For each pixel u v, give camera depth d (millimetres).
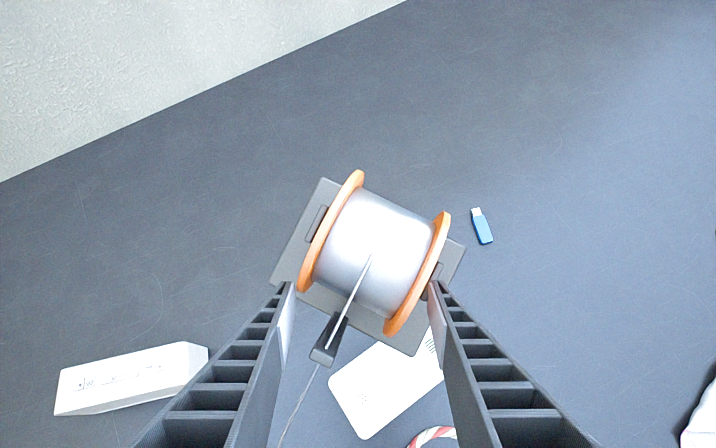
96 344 502
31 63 619
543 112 616
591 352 465
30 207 595
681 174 557
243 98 663
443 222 138
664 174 559
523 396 94
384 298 137
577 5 712
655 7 699
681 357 457
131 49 682
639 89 625
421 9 731
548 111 616
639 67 643
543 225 536
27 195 604
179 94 802
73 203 593
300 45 866
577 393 447
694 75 630
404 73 667
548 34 686
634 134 590
